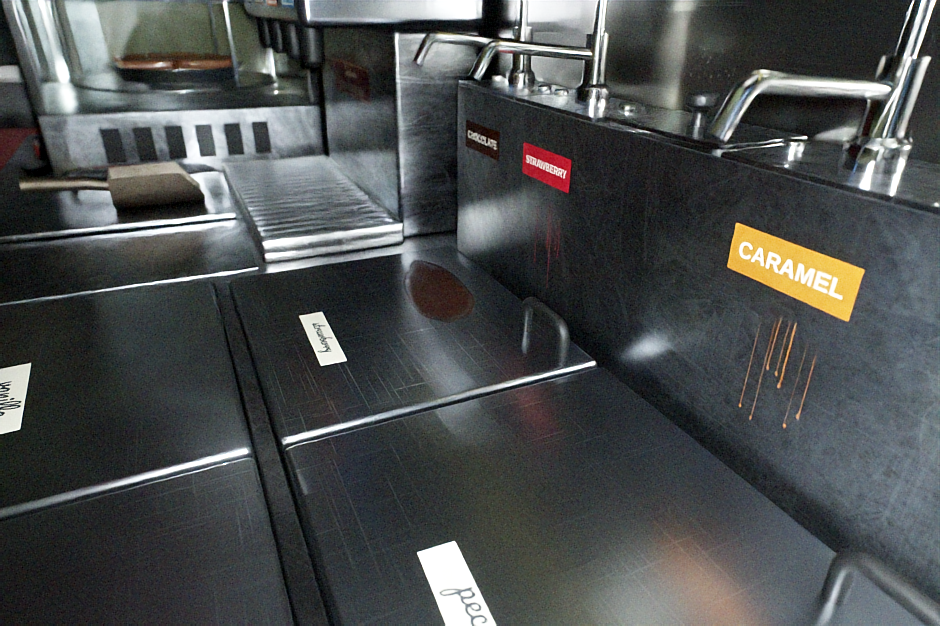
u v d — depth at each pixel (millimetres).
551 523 370
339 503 382
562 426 453
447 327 588
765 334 393
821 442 372
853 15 401
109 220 909
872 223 321
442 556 347
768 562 347
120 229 898
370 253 840
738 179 391
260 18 1021
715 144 411
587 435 444
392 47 782
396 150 839
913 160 379
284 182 1137
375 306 627
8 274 758
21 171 1189
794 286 368
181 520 370
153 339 562
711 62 506
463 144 748
